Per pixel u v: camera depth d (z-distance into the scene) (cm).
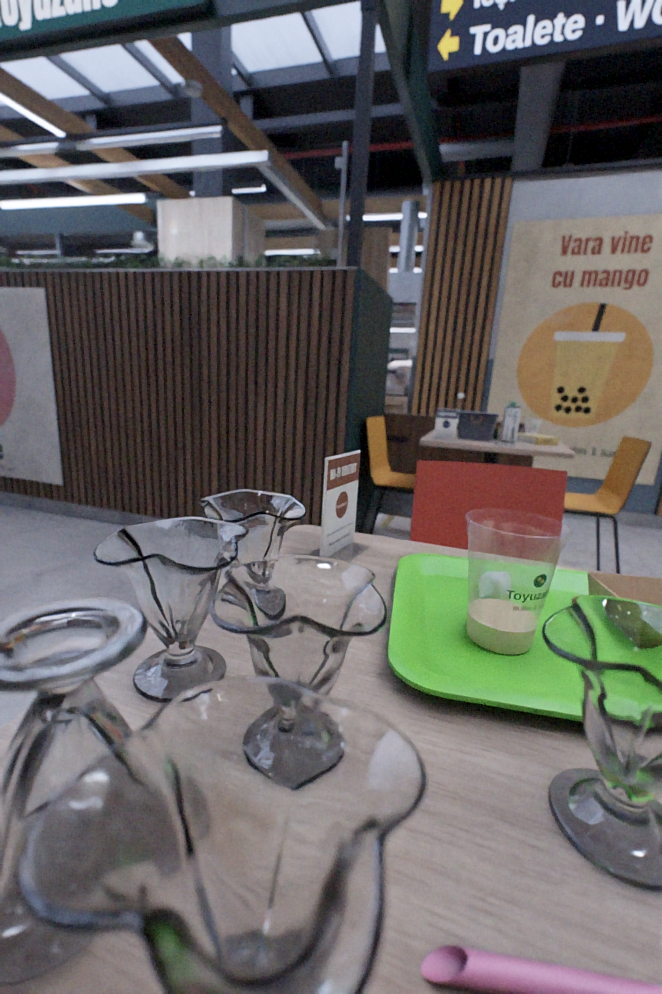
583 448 370.8
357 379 233.8
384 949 21.1
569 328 356.3
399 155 710.3
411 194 667.0
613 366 352.7
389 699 37.4
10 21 239.5
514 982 19.5
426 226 373.1
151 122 664.5
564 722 36.1
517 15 230.9
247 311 241.0
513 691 36.0
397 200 445.9
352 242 217.9
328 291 224.2
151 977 19.7
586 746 33.8
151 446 277.8
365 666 41.5
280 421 246.7
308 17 457.3
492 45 236.3
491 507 123.2
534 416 376.9
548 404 371.9
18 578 217.8
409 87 256.4
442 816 27.6
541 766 31.7
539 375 369.5
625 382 352.5
